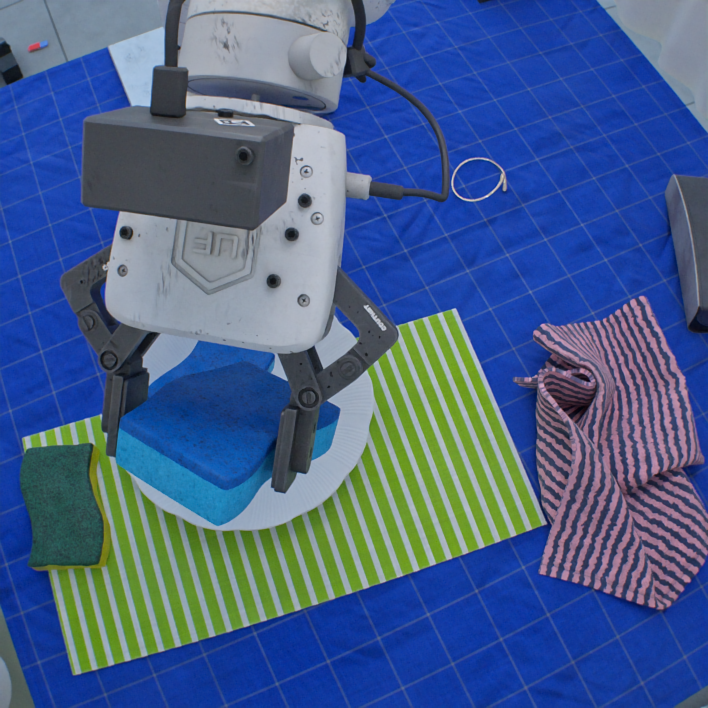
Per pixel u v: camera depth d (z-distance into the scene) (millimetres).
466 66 904
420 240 802
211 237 335
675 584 652
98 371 736
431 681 628
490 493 692
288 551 668
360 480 695
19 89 883
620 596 649
